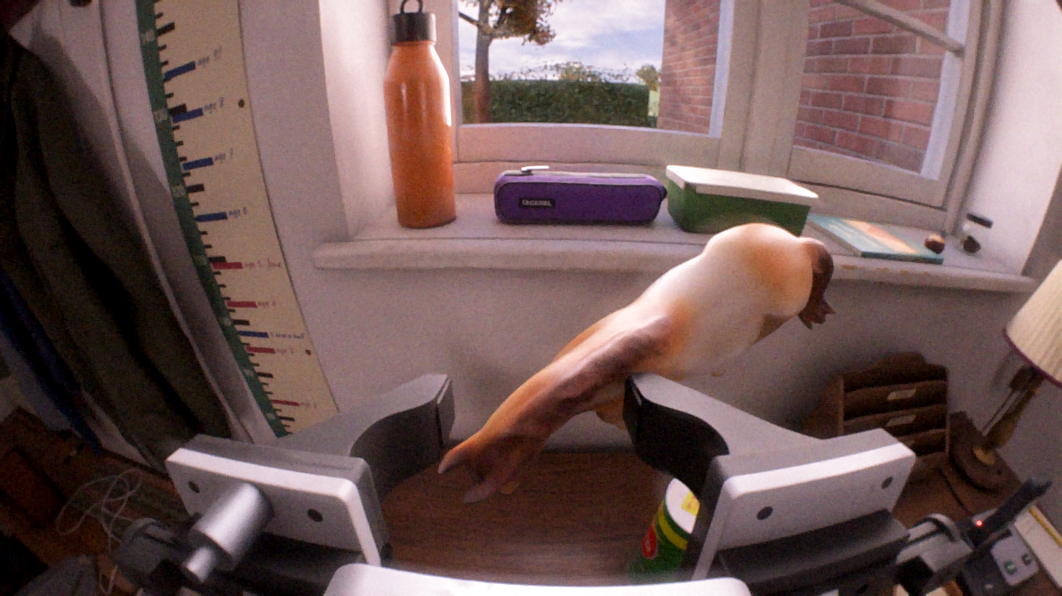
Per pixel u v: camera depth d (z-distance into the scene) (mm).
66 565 104
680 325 137
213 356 506
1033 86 271
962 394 509
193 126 324
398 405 101
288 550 51
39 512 474
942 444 383
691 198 389
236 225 389
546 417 103
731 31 425
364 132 407
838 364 466
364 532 55
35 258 306
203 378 454
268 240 397
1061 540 207
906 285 393
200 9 257
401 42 326
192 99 308
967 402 523
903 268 352
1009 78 315
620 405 141
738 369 473
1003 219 390
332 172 358
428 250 370
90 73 260
